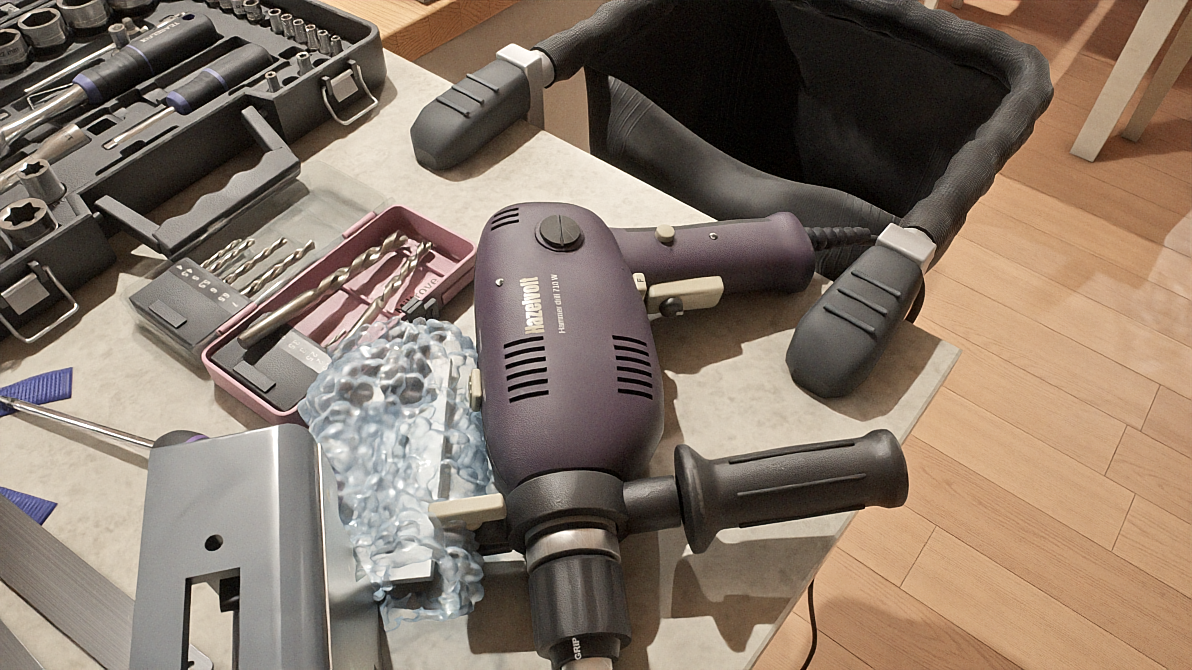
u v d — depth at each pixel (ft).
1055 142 7.061
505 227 1.501
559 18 3.107
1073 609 4.368
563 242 1.462
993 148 1.880
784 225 1.660
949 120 2.422
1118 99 6.434
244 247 1.748
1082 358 5.500
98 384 1.551
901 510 4.751
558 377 1.288
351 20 2.151
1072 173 6.787
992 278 5.977
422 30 2.502
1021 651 4.222
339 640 0.937
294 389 1.472
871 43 2.480
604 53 2.287
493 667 1.225
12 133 1.887
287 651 0.837
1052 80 7.694
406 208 1.776
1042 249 6.185
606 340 1.345
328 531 0.998
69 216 1.741
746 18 2.662
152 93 2.068
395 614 1.275
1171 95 7.583
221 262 1.720
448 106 1.948
